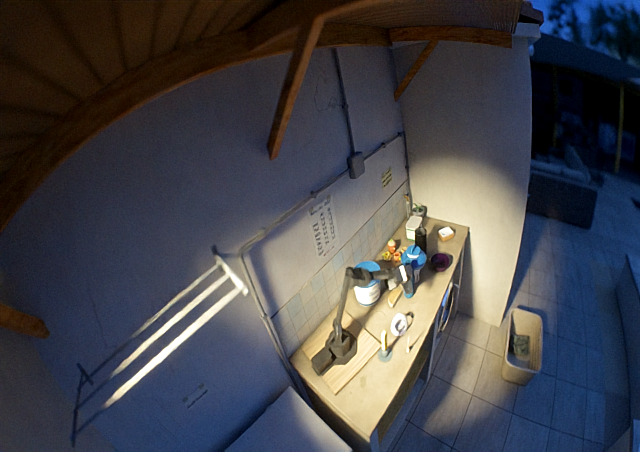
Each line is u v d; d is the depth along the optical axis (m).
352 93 1.388
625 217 1.348
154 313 0.743
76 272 0.476
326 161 1.317
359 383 1.083
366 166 1.599
